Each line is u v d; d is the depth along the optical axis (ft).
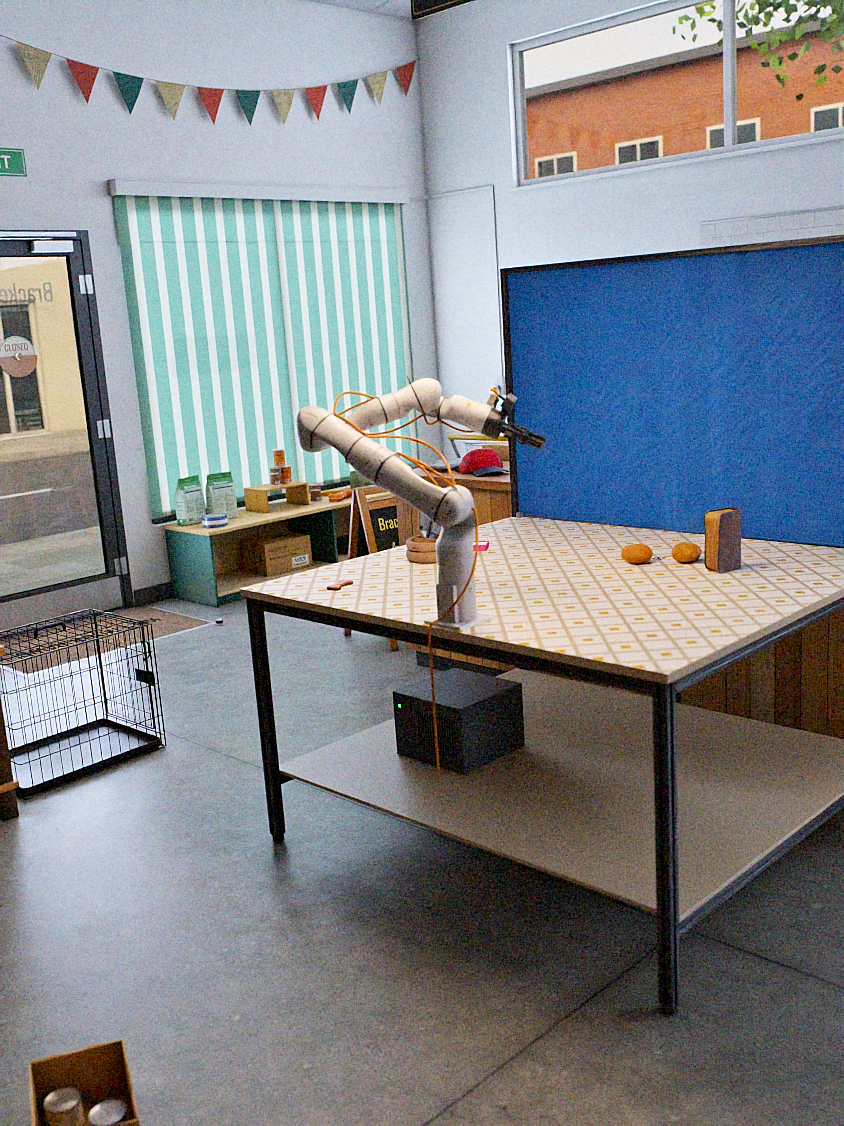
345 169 24.376
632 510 12.638
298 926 9.830
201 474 22.466
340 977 9.020
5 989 9.153
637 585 10.051
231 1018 8.574
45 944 9.801
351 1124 7.351
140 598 21.853
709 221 21.319
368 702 15.482
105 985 9.120
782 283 10.896
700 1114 7.228
